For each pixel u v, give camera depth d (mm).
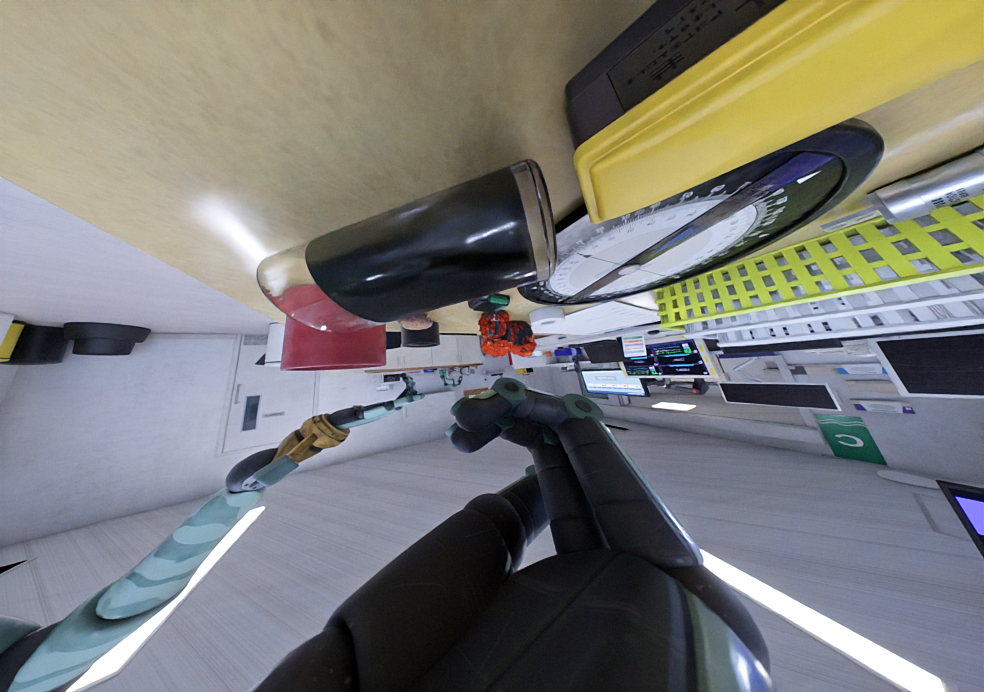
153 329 2220
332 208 95
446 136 70
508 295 230
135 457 2056
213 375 2462
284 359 152
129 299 1499
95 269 1125
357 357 165
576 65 56
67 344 1983
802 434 2042
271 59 51
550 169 85
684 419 2841
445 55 52
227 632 944
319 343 153
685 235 132
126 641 931
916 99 70
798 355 2135
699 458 2153
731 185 96
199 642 915
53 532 1765
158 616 1026
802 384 1333
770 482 1683
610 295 247
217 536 202
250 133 65
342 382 3066
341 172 79
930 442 1623
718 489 1649
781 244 163
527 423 65
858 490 1516
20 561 1467
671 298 231
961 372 700
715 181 93
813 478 1690
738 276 189
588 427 53
